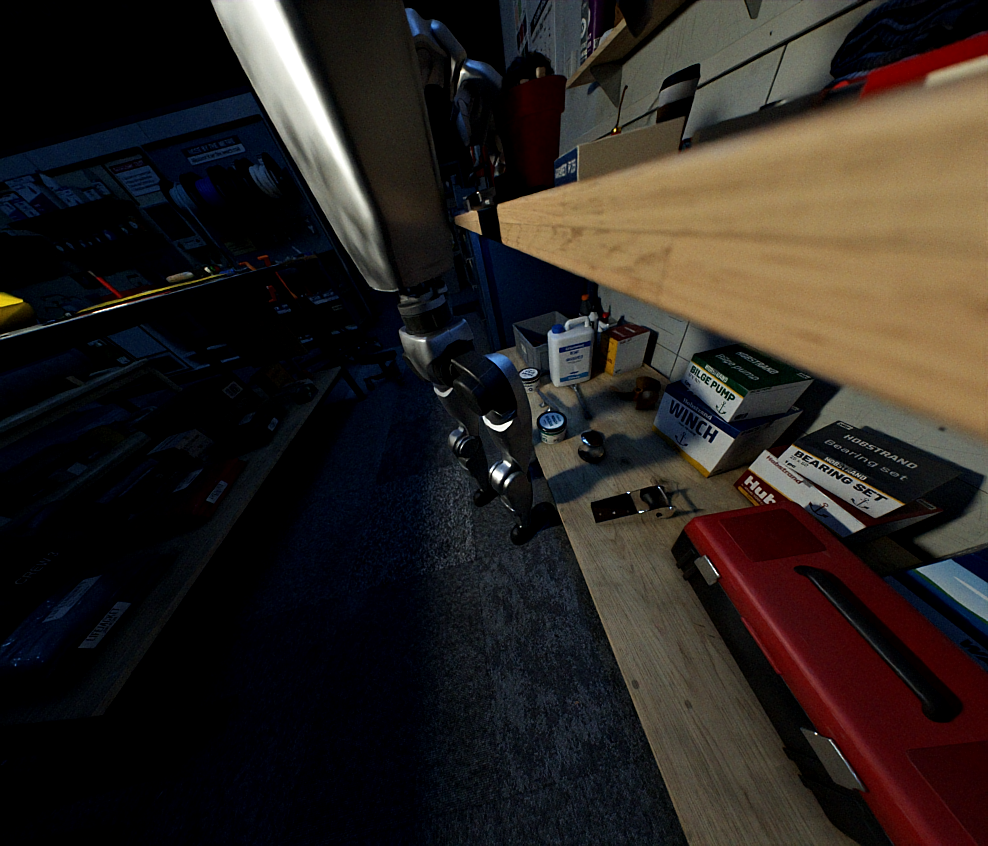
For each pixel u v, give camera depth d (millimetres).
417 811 518
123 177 2328
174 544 799
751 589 387
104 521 854
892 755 267
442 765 555
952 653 307
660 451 812
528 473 692
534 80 232
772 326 55
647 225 81
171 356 2938
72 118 6780
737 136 54
